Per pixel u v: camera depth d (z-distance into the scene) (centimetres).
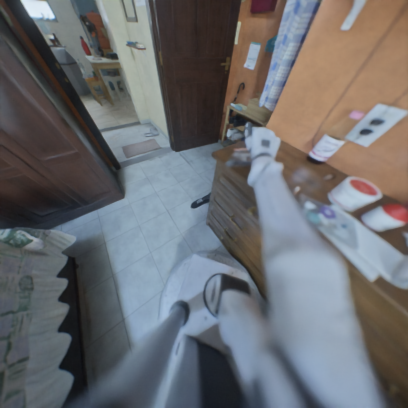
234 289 38.5
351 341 10.3
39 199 100.5
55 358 55.7
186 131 188.4
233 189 62.7
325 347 10.1
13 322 50.6
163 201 148.0
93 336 81.7
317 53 49.3
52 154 87.2
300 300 12.2
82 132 109.6
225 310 29.5
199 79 147.7
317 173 54.9
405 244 37.0
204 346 45.6
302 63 53.7
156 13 102.0
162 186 161.9
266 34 133.9
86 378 67.3
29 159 82.2
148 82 191.6
